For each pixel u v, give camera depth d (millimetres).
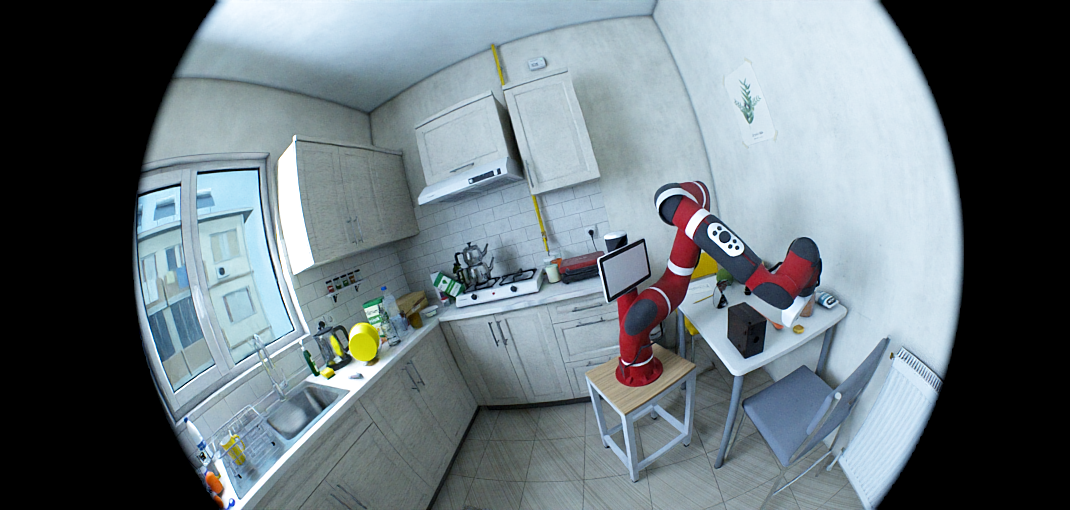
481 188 1585
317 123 1208
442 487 1018
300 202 880
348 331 1322
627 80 1548
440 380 1375
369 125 1817
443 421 1246
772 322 715
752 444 777
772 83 674
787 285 400
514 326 1482
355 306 1445
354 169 1308
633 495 812
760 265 458
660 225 1742
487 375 1591
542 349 1494
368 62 1155
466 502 912
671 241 1755
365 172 1413
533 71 1610
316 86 1045
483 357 1561
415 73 1563
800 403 515
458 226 1921
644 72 1514
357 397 739
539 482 1030
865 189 364
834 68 293
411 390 1108
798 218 814
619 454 995
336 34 735
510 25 1354
